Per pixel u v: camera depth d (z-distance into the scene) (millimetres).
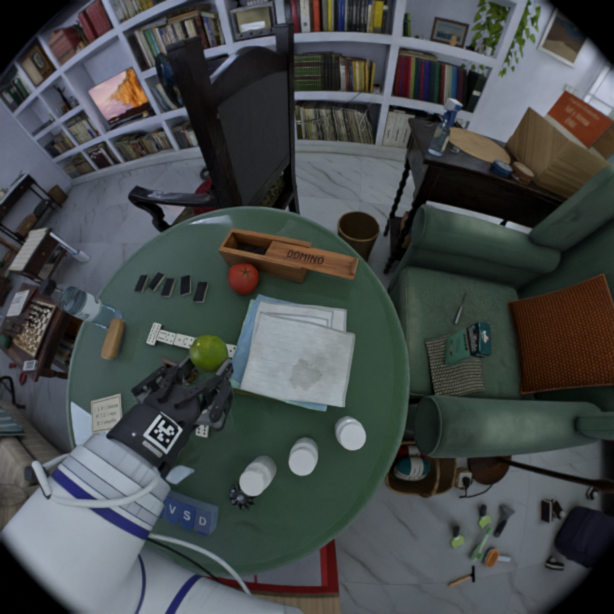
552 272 594
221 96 356
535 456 744
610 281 363
